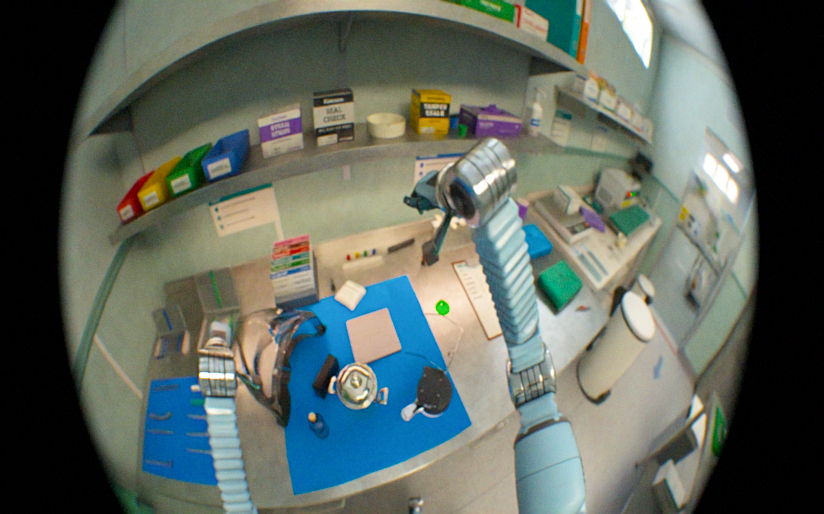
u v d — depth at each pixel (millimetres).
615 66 1068
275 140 573
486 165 236
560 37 622
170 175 428
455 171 244
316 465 448
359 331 708
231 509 193
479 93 908
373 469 462
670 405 1050
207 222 717
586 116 1218
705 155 2619
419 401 502
